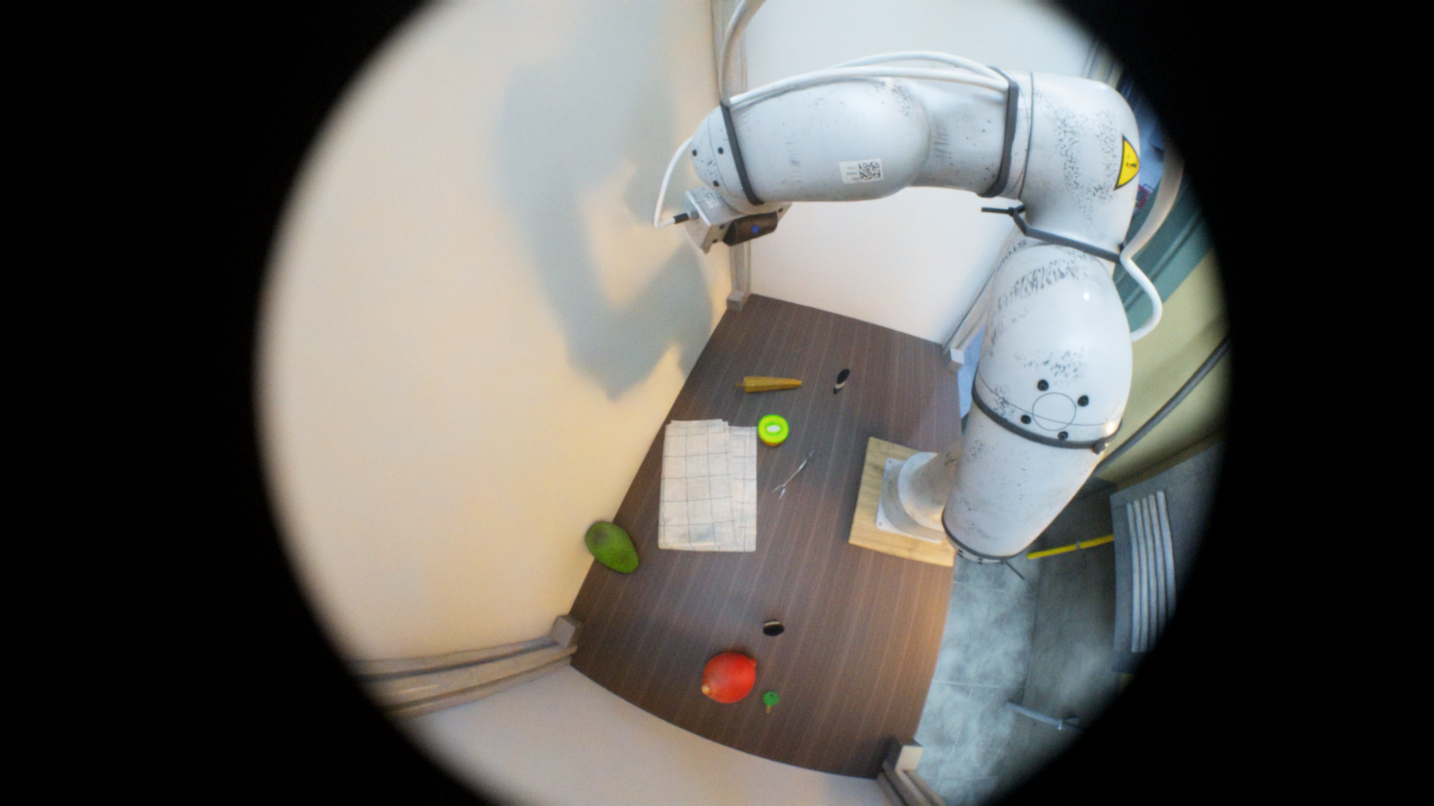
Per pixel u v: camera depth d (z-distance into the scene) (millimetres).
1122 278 317
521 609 272
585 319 308
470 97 110
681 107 322
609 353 367
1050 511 116
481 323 189
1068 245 99
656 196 354
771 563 428
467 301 172
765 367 644
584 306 301
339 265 79
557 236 236
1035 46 169
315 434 77
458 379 180
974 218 417
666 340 504
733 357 663
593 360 340
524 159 173
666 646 355
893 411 571
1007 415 110
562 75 162
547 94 161
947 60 86
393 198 97
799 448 538
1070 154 76
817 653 343
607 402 389
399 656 110
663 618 380
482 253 172
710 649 354
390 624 111
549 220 221
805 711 291
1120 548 425
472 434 200
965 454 152
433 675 123
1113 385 69
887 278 598
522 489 266
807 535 451
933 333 655
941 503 338
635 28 193
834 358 652
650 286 412
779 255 659
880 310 671
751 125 145
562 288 263
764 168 162
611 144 249
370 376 112
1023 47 179
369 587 102
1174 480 319
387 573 119
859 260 592
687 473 510
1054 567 794
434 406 162
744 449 535
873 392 599
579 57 165
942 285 551
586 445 364
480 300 183
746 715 292
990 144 102
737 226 282
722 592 405
